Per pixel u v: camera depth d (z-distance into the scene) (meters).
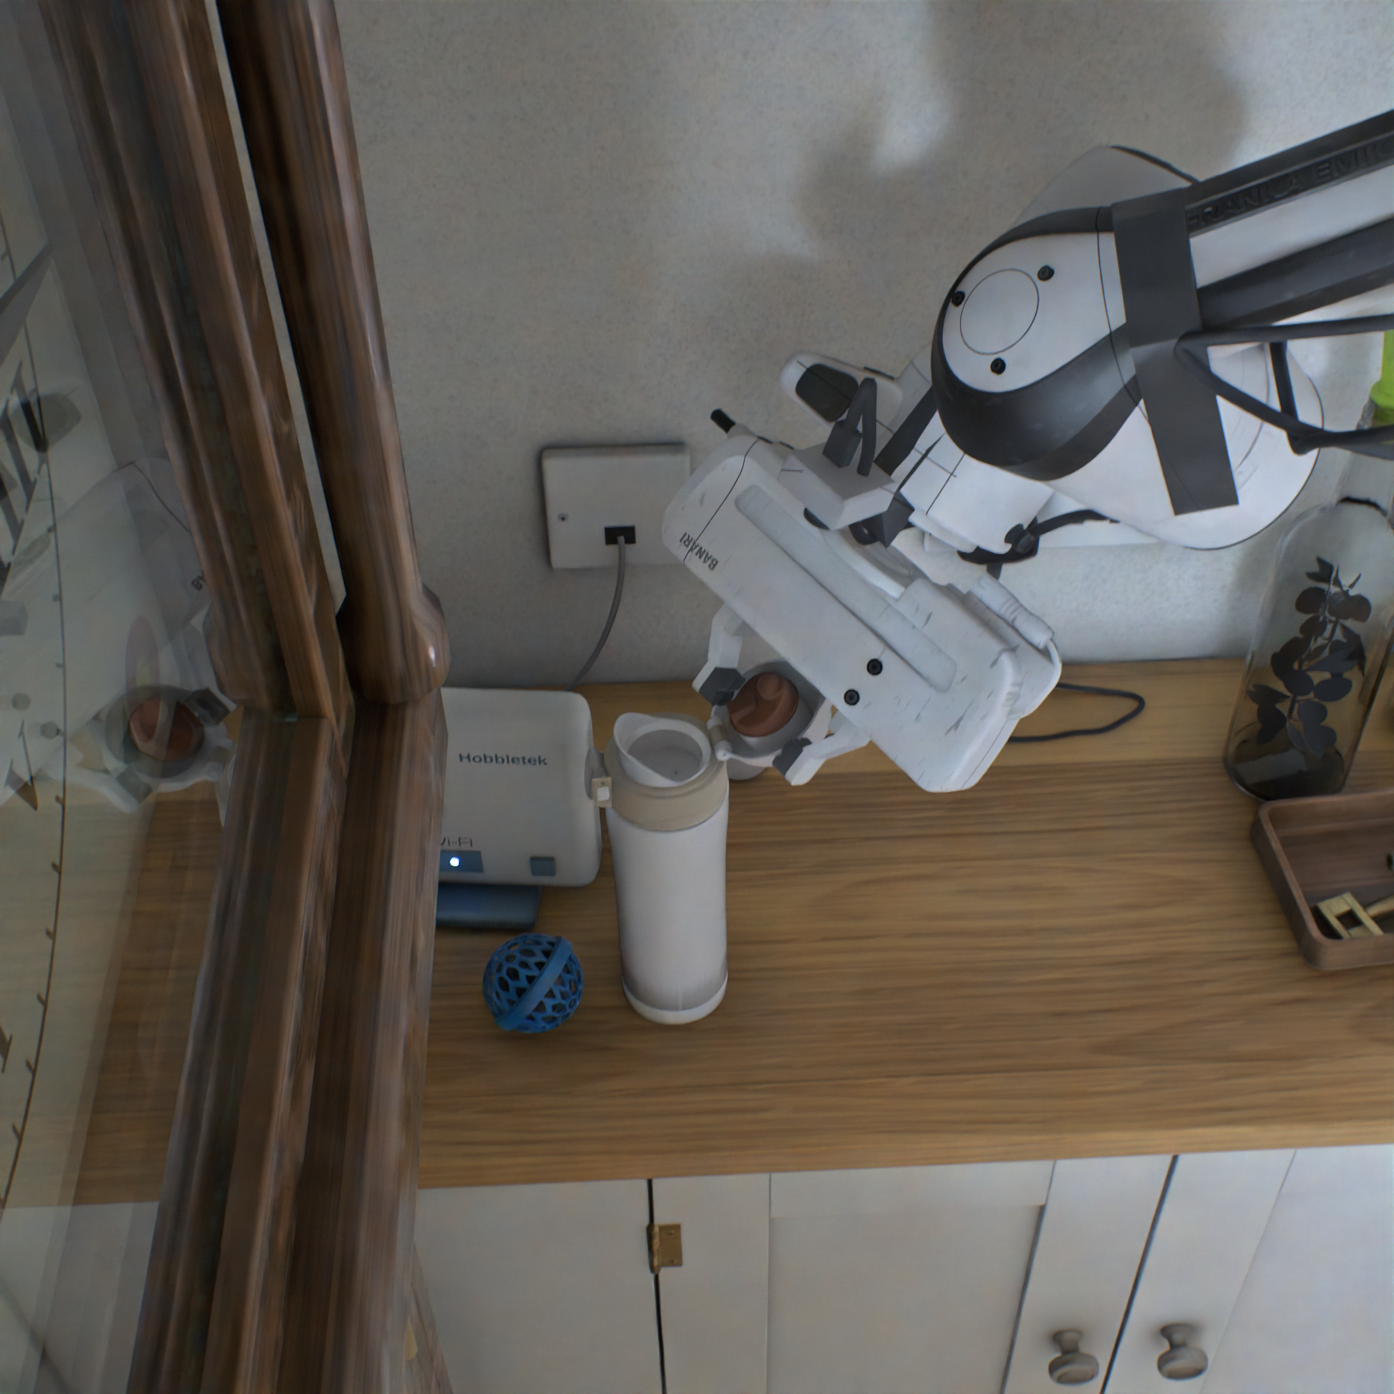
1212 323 0.670
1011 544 0.867
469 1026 1.073
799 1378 1.261
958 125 0.983
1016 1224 1.124
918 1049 1.058
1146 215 0.686
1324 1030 1.063
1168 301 0.672
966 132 0.986
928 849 1.158
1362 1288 1.203
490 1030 1.071
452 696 1.043
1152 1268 1.154
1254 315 0.665
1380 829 1.157
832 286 1.050
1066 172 0.827
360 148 0.977
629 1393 1.247
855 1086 1.042
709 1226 1.094
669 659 1.252
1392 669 1.259
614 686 1.258
